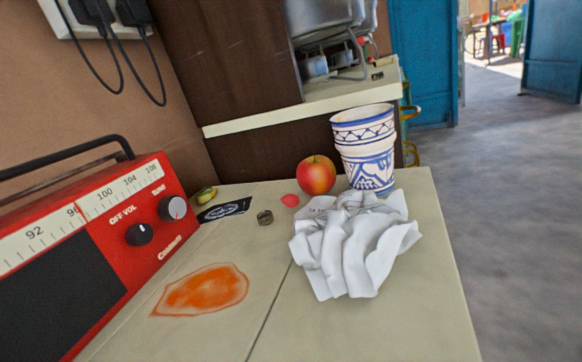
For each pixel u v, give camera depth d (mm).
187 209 385
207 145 604
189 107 572
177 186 372
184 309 254
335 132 329
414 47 2411
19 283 206
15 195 252
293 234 313
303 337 194
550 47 2432
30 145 326
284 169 555
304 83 606
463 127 2465
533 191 1379
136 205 309
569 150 1634
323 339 188
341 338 185
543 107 2374
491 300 921
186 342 218
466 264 1084
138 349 225
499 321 852
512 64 4447
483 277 1009
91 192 264
